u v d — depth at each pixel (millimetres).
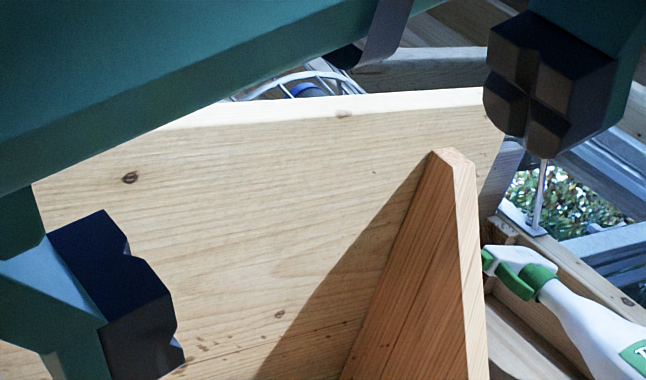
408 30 1785
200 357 530
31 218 87
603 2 137
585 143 1602
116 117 76
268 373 583
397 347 589
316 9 82
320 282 559
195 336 516
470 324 545
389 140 519
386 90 1394
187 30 75
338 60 95
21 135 71
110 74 73
